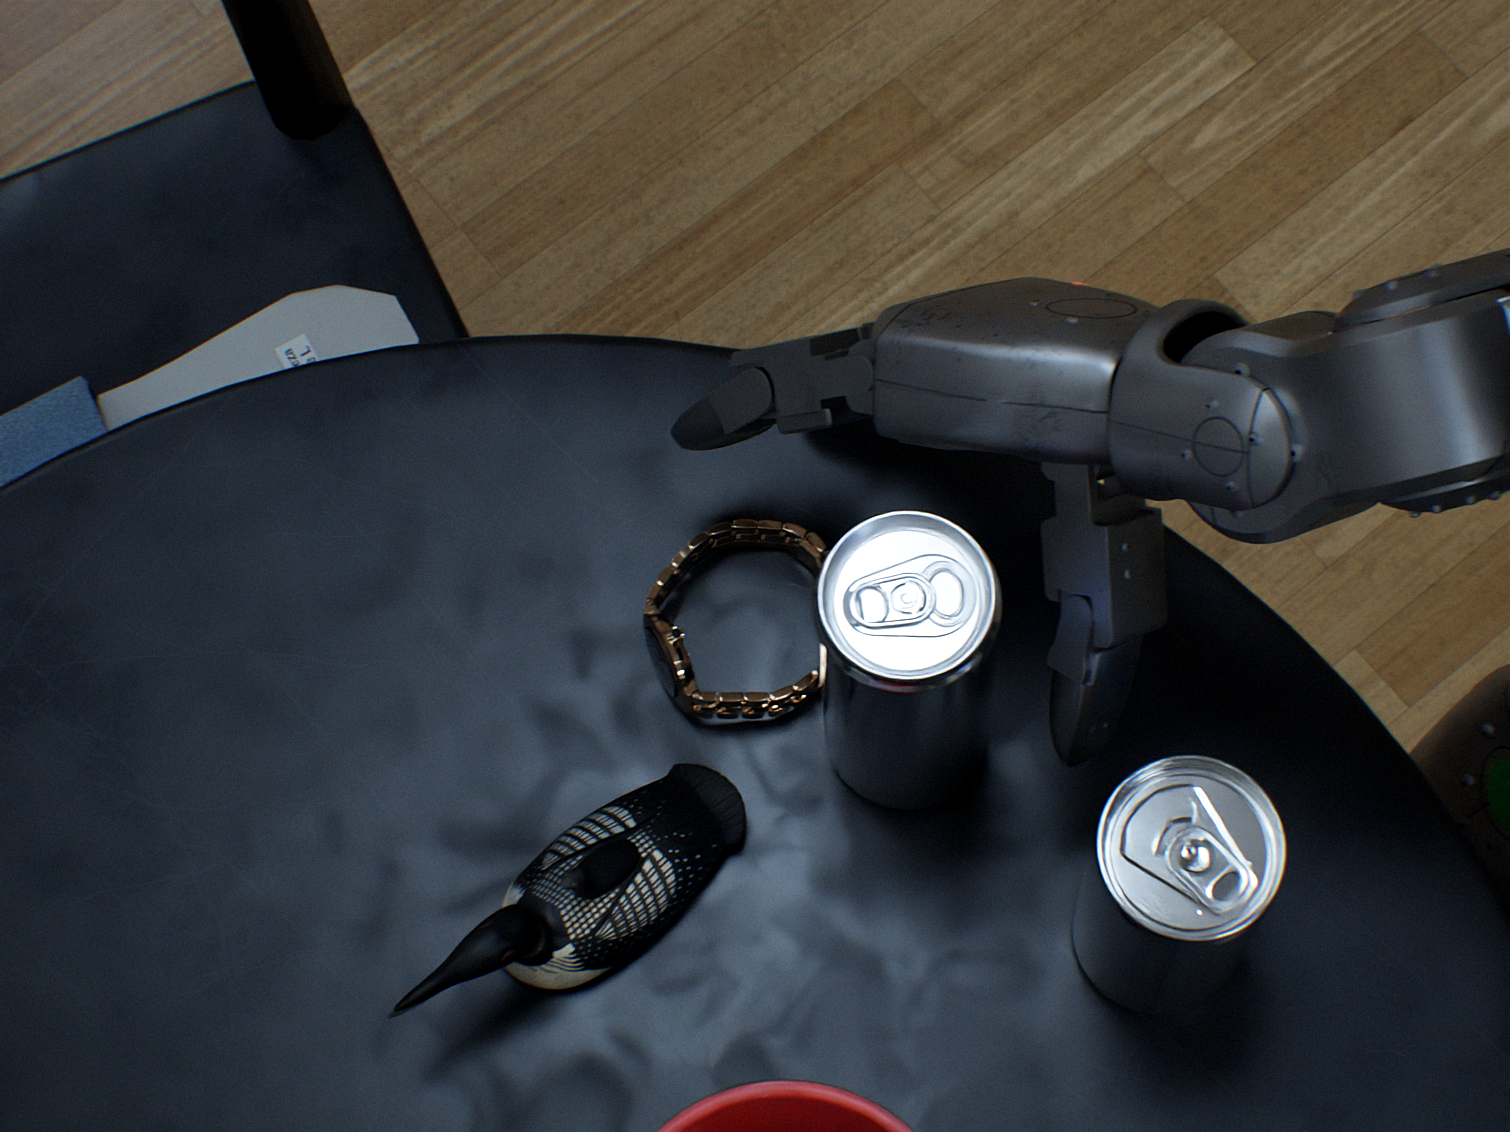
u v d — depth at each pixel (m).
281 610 0.864
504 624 0.859
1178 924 0.707
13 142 1.786
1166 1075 0.798
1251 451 0.668
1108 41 1.772
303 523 0.875
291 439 0.885
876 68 1.774
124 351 1.230
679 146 1.760
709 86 1.775
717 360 0.888
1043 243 1.722
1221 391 0.673
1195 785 0.720
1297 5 1.775
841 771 0.821
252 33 1.202
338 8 1.811
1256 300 1.700
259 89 1.242
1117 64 1.766
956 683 0.714
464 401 0.887
